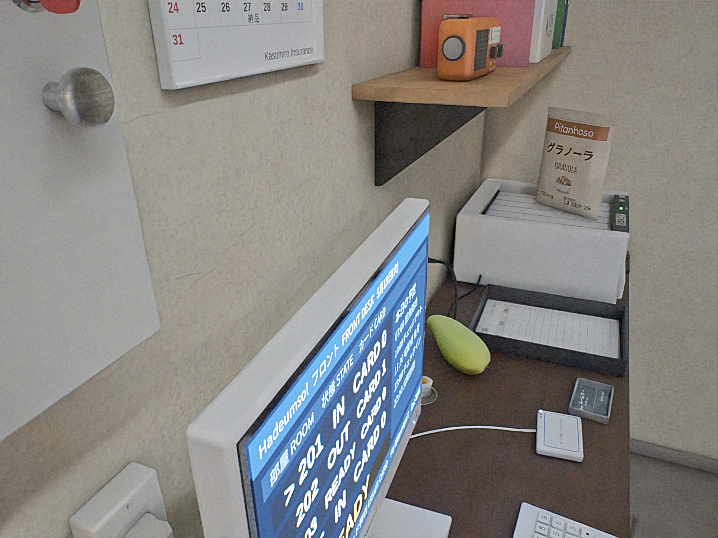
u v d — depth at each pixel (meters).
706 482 1.791
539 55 1.039
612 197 1.530
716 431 1.774
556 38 1.353
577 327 1.244
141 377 0.486
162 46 0.435
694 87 1.428
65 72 0.278
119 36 0.406
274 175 0.632
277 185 0.642
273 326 0.687
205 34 0.482
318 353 0.437
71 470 0.431
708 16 1.359
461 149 1.452
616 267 1.277
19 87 0.258
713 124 1.444
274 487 0.391
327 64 0.705
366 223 0.918
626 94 1.496
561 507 0.804
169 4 0.438
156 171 0.462
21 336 0.279
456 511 0.800
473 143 1.575
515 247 1.354
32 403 0.292
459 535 0.764
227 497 0.350
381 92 0.765
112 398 0.458
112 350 0.337
